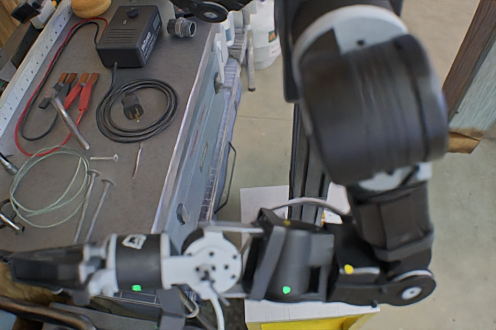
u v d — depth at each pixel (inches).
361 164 10.03
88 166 23.23
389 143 9.70
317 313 33.61
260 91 75.14
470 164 62.67
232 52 75.33
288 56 14.03
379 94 9.42
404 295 15.27
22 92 27.49
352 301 15.06
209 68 43.79
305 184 25.33
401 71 9.33
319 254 14.66
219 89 46.20
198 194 42.52
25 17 22.13
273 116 71.28
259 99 73.93
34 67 28.73
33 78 28.71
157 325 14.23
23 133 25.29
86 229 20.91
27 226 21.19
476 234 55.46
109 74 28.18
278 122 70.39
